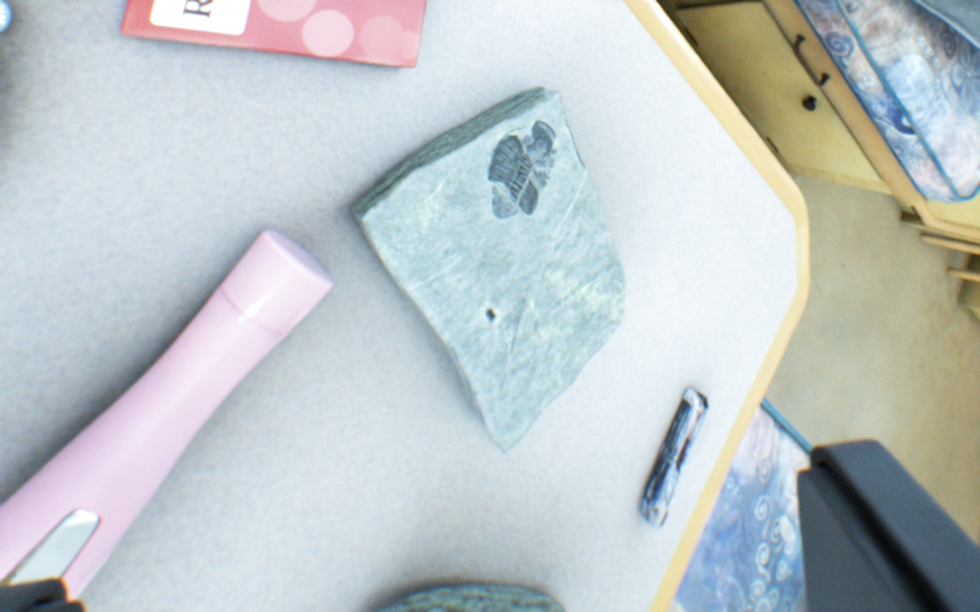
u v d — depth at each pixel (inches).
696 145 12.51
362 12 8.15
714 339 12.35
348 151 8.61
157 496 7.12
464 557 9.08
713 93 13.01
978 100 39.33
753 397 12.94
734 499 25.46
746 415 12.77
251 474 7.64
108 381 6.94
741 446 26.07
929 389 65.18
